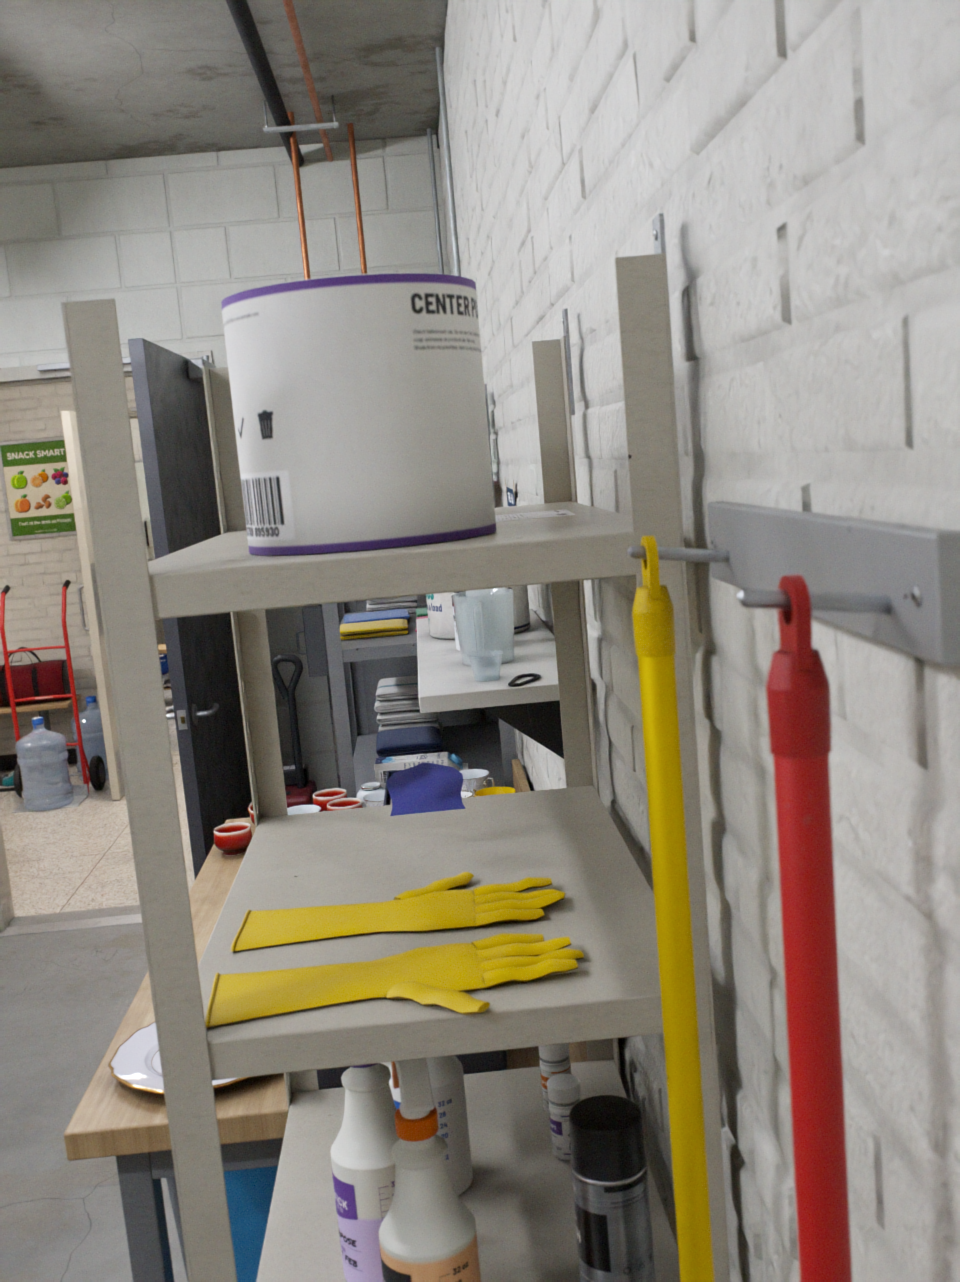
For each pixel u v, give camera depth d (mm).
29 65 3553
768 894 826
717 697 927
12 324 4718
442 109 3727
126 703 903
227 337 985
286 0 3039
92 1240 2935
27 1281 2803
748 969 913
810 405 650
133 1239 1699
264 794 1548
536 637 2018
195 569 907
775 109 658
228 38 3476
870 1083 656
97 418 874
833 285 595
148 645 898
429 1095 1020
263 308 936
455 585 906
